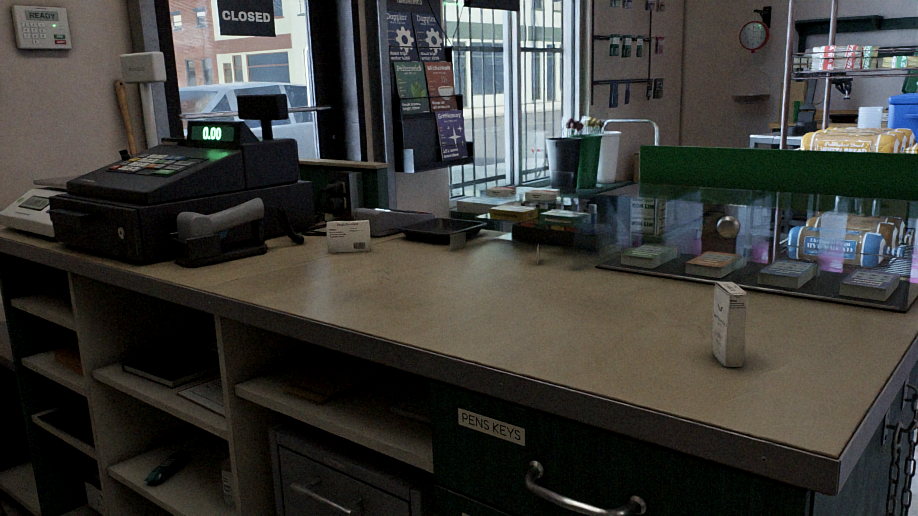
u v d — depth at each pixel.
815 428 0.704
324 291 1.222
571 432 0.830
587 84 5.119
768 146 5.931
